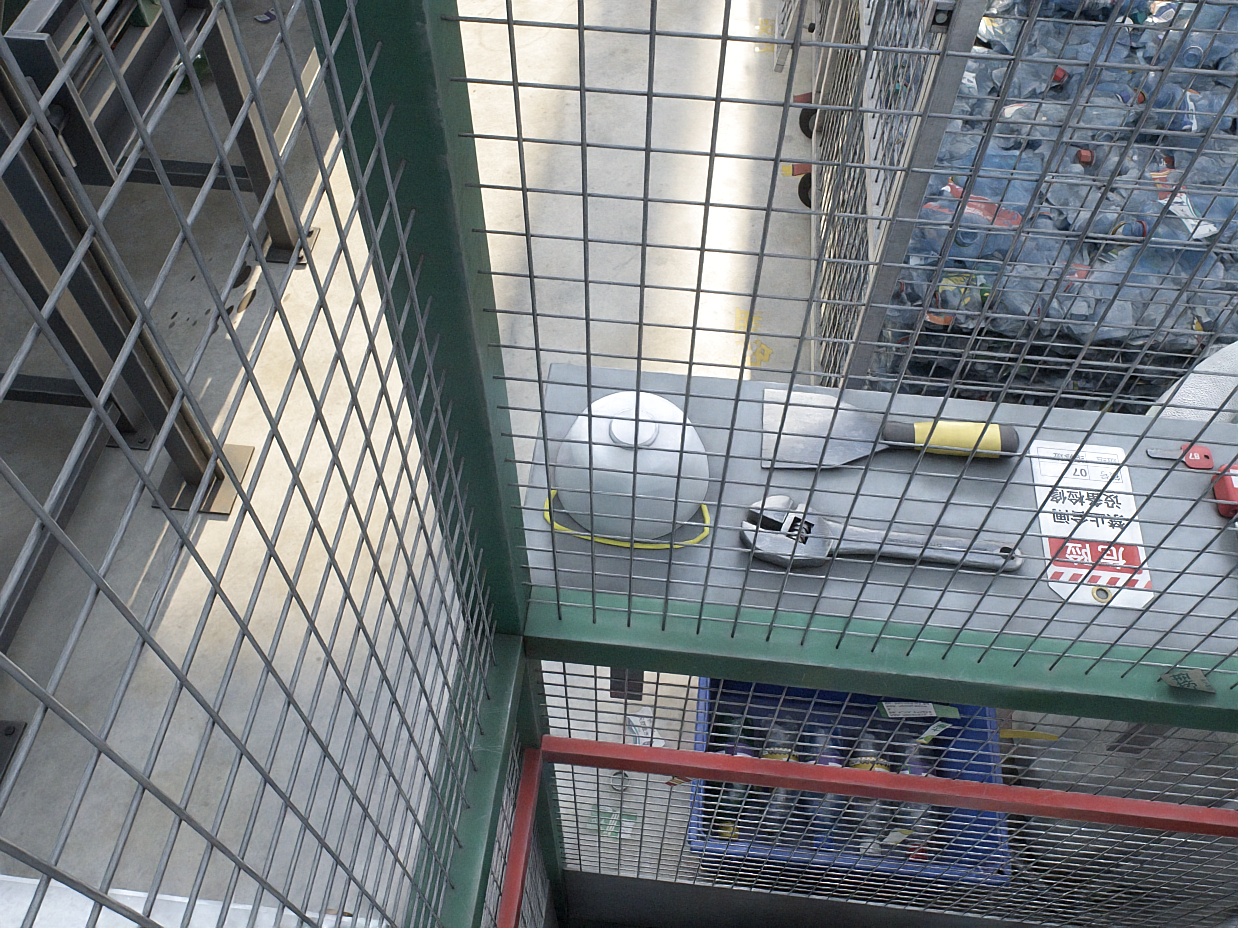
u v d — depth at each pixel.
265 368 2.208
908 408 0.850
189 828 1.669
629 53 2.849
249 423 2.126
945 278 1.545
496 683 0.691
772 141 2.644
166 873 1.630
